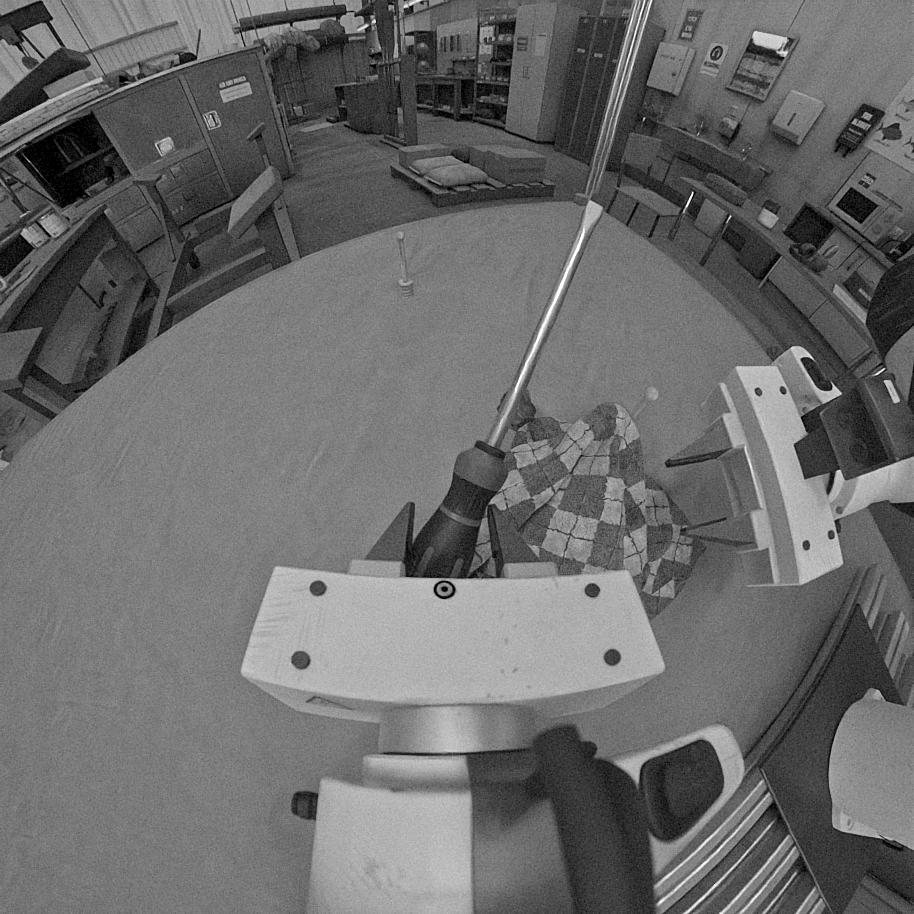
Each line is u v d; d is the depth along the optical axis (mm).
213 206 2244
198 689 224
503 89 3221
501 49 2624
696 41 1095
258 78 1376
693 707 231
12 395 445
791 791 137
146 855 120
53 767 135
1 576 222
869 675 175
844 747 137
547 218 586
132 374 397
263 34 3687
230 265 1250
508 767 50
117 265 1194
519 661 86
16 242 1035
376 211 1899
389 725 76
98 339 1149
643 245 574
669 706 234
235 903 116
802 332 1682
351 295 449
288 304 445
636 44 266
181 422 355
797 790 136
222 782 181
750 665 243
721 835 134
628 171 2722
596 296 466
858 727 139
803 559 109
